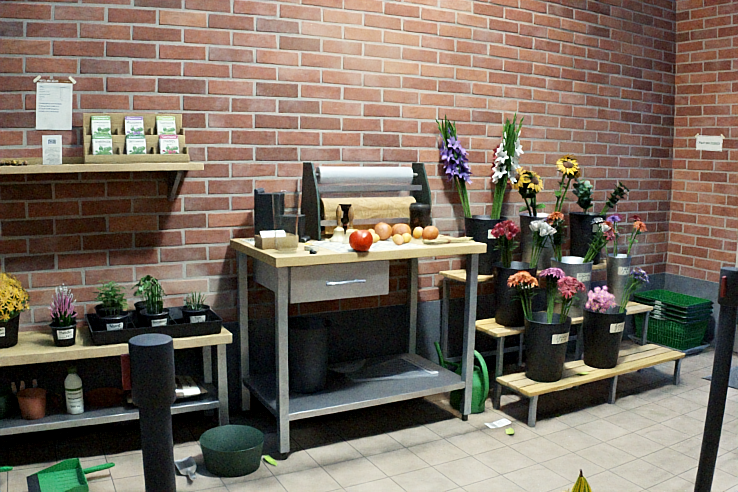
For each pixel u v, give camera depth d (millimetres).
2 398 2395
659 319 4125
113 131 2650
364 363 3100
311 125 3119
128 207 2774
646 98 4203
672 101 4343
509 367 3849
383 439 2845
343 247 2741
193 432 2866
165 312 2665
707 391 3357
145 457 964
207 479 2435
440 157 3483
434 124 3441
